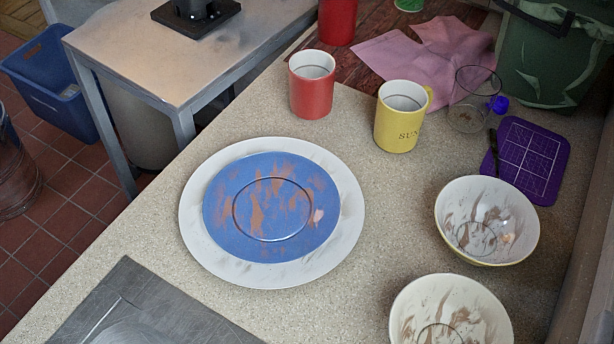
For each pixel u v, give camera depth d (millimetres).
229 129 841
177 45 968
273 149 790
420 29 1022
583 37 742
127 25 1013
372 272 680
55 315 631
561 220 736
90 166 1973
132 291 653
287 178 756
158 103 896
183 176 778
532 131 849
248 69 981
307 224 706
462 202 713
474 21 1055
